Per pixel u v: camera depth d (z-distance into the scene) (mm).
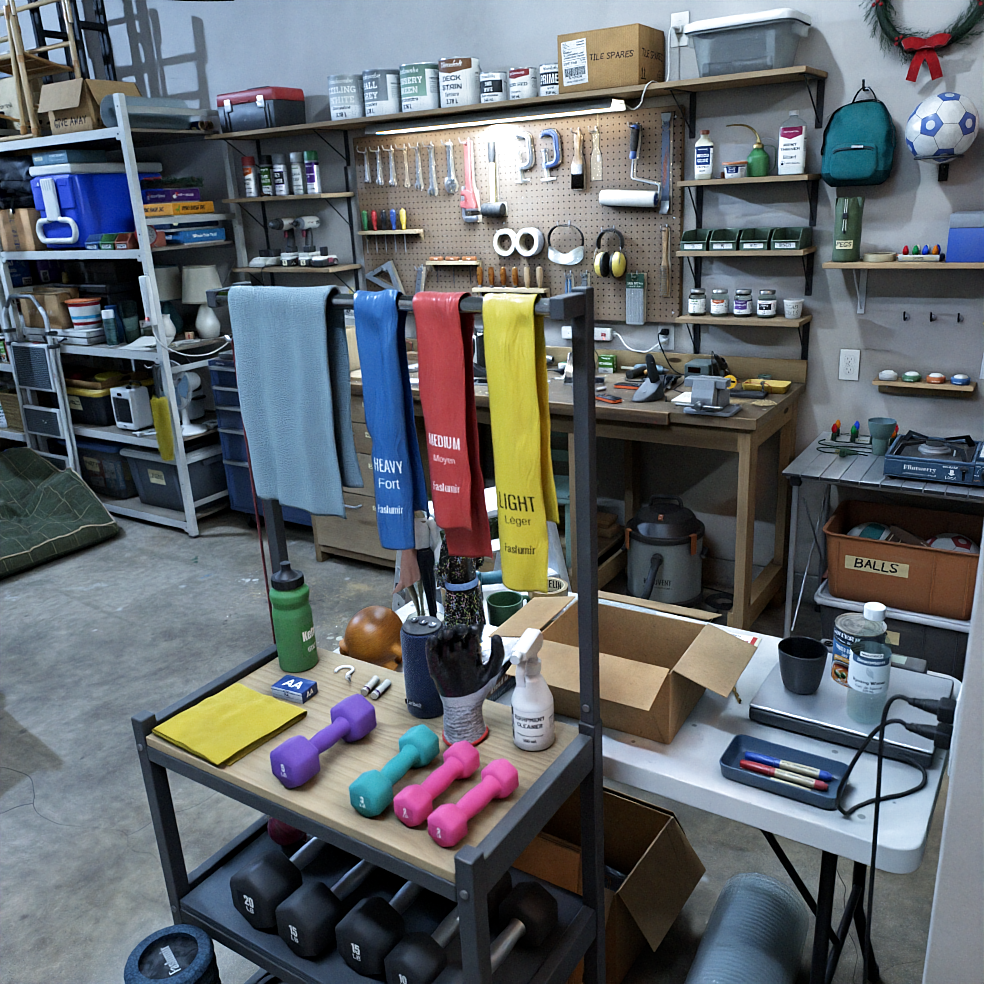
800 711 1555
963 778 1092
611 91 3199
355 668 1697
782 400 3132
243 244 4741
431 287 4179
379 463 1417
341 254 4477
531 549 1311
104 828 2540
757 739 1503
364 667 1699
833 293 3262
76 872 2377
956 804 1107
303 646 1680
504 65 3698
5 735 3022
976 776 1083
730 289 3463
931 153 2776
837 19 2997
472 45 3750
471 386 1317
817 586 3608
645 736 1569
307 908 1465
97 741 2960
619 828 2186
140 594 4072
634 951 2001
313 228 4450
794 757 1472
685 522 3481
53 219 4590
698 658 1548
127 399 4826
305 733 1499
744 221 3358
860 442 3218
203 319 4789
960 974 1173
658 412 3060
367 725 1454
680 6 3256
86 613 3909
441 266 4113
